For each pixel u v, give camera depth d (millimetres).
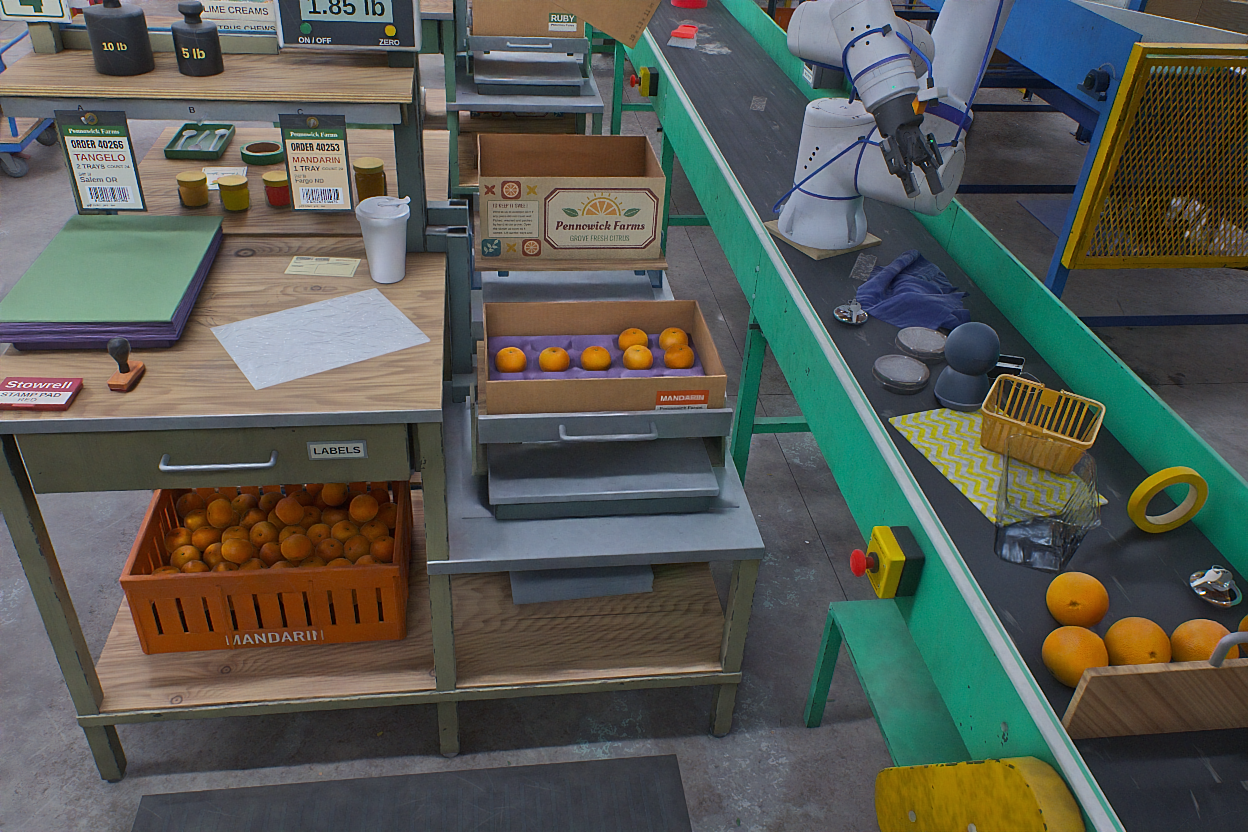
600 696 2193
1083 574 1305
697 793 2007
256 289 1835
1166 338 3702
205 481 1590
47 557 1643
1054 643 1218
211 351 1652
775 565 2571
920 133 1728
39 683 2143
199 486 1594
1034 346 1960
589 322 1991
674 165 4901
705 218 3559
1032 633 1309
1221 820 1107
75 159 1646
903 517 1527
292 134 1667
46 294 1643
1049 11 3290
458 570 1756
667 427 1794
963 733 1355
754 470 2899
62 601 1696
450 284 2034
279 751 2035
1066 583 1296
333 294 1836
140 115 1647
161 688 1891
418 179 1913
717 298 3771
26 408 1484
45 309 1603
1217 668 1122
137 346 1640
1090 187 3068
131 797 1934
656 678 1986
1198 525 1527
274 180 2099
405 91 1685
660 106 3415
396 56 1782
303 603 1935
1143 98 2955
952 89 2031
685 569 2236
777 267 2094
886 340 1931
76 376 1570
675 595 2167
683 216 3559
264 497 2163
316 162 1698
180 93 1632
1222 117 2958
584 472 1865
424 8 3648
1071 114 4692
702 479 1867
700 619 2113
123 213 2070
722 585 2500
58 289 1659
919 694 1802
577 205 2296
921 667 1855
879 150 2075
